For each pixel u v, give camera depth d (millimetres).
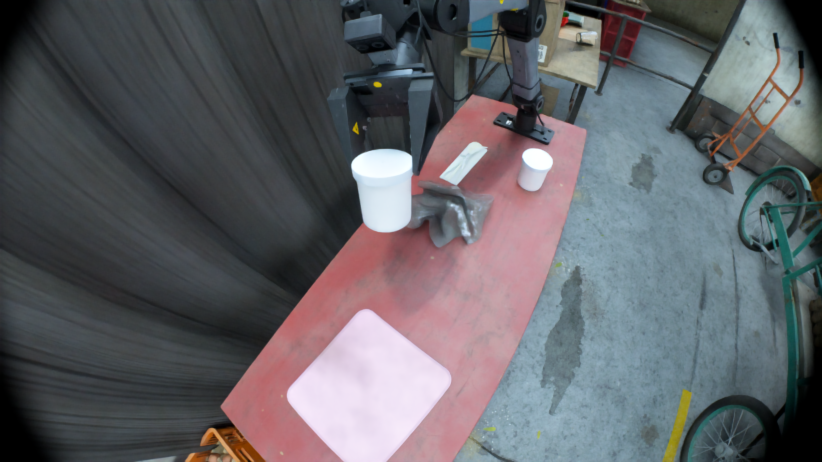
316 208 776
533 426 834
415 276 529
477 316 466
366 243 588
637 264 1136
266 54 433
